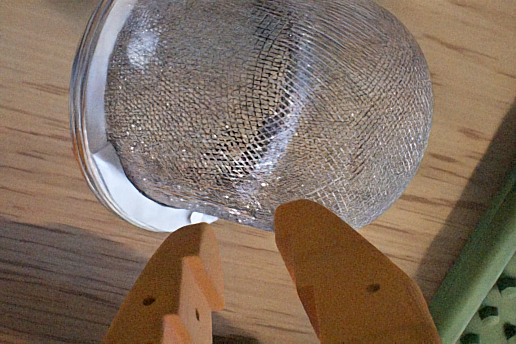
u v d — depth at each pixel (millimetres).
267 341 279
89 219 248
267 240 255
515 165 240
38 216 247
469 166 242
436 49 221
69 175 239
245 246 256
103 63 176
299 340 280
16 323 271
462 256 257
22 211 245
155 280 146
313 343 281
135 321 141
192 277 151
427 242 258
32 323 271
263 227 179
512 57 223
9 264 257
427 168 242
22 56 217
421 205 250
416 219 253
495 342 276
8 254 254
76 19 212
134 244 254
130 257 257
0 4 209
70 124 178
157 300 143
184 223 200
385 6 213
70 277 260
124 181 186
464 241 258
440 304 264
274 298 269
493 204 246
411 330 127
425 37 219
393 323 129
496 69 225
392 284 133
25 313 268
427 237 257
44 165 237
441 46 220
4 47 215
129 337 140
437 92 228
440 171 243
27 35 214
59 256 256
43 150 234
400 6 213
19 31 213
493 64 224
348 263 138
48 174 238
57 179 239
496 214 244
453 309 257
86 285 263
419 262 262
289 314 273
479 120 234
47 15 211
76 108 176
